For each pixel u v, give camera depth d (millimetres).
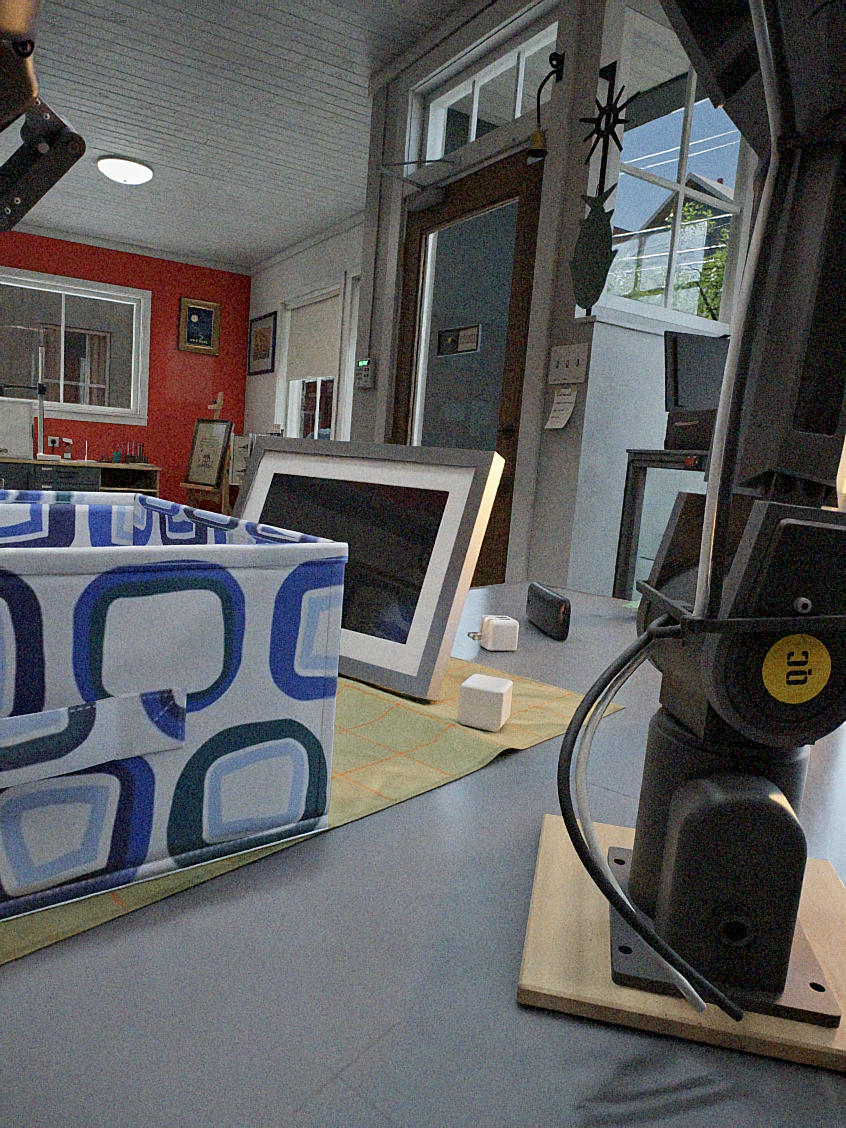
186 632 330
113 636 311
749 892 274
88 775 313
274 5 2923
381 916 329
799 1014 269
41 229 6411
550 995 277
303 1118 225
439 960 303
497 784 476
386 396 3327
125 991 272
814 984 284
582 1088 245
